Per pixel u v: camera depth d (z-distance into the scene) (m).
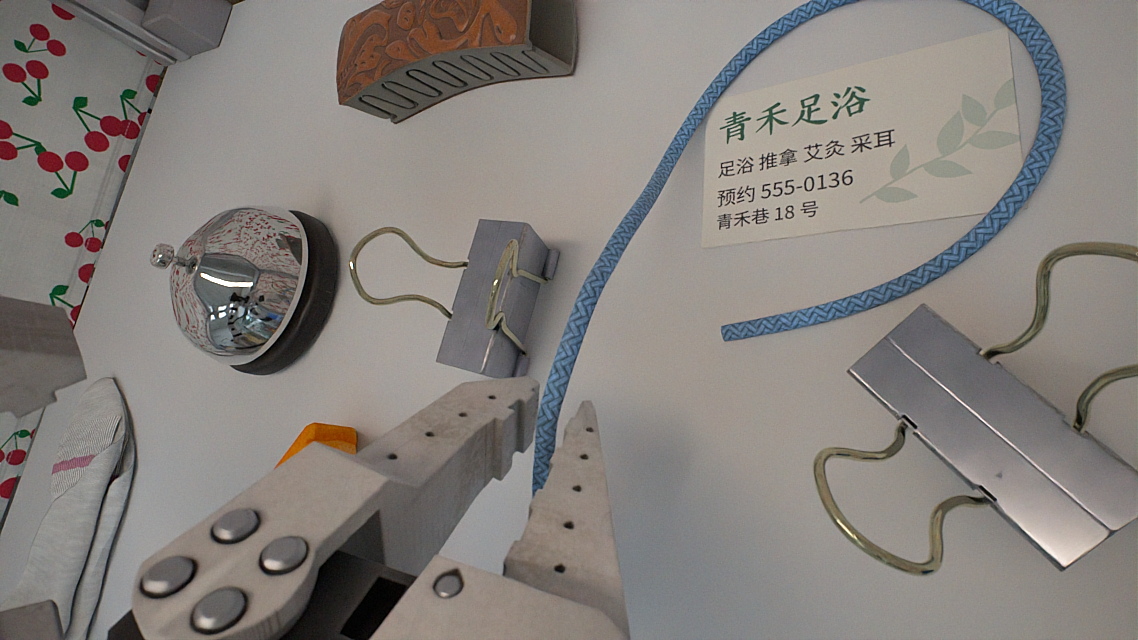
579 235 0.222
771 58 0.200
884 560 0.099
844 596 0.150
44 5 0.416
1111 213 0.143
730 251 0.190
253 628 0.076
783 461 0.166
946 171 0.163
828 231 0.175
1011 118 0.158
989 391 0.120
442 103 0.284
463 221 0.256
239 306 0.261
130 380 0.372
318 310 0.279
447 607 0.084
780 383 0.172
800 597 0.155
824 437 0.162
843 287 0.170
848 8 0.191
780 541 0.161
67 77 0.430
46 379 0.087
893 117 0.173
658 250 0.203
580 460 0.126
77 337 0.430
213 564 0.083
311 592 0.088
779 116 0.192
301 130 0.344
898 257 0.164
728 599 0.164
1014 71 0.161
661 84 0.221
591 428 0.137
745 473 0.170
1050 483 0.111
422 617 0.083
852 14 0.189
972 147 0.161
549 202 0.234
